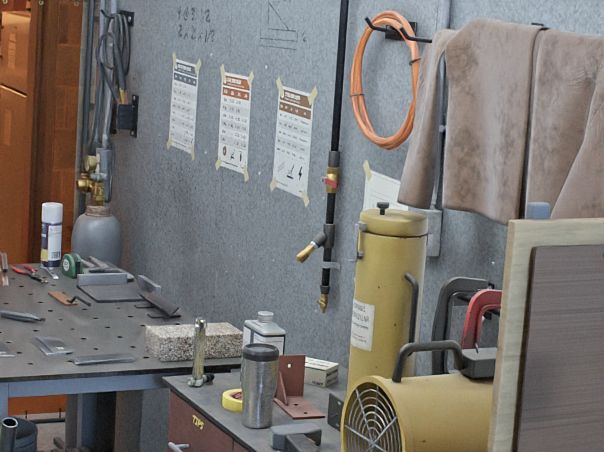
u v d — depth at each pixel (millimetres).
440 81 3130
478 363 2756
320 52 3967
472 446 2689
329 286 3908
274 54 4220
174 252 4925
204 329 3583
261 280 4322
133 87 5256
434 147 3152
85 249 5123
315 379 3684
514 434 2052
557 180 2778
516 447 2058
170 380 3644
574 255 2019
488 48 2987
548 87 2796
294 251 4126
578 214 2594
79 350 3848
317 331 4010
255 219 4352
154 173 5081
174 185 4917
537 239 2009
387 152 3657
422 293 3521
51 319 4138
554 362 2034
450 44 3075
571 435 2069
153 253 5102
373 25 3544
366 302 3250
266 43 4266
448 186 3080
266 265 4290
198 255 4743
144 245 5179
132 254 5289
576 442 2075
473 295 3181
